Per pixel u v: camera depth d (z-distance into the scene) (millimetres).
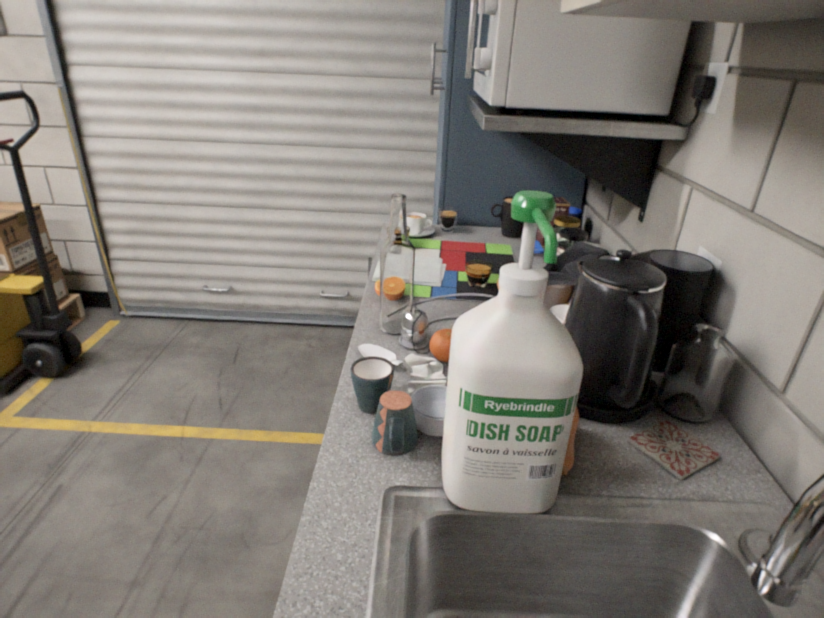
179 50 2328
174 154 2516
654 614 676
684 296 835
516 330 546
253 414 2177
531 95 1002
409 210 2609
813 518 283
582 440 748
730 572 583
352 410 789
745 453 736
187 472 1869
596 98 1001
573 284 1060
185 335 2733
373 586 528
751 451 740
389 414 685
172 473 1862
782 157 725
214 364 2500
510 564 651
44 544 1577
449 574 661
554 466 587
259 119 2440
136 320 2856
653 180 1139
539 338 543
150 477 1840
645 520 620
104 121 2471
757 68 793
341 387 841
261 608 1429
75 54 2348
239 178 2568
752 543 586
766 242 752
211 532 1645
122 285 2827
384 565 551
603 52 964
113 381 2343
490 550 643
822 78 664
